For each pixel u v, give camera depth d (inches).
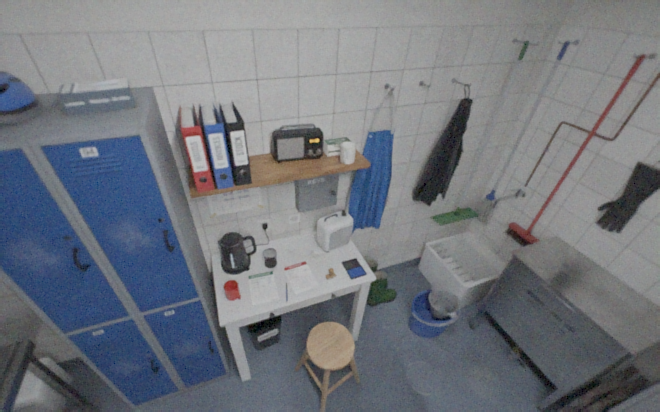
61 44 41.69
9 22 38.67
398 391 78.21
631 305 61.42
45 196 36.32
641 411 56.03
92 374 79.33
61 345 74.92
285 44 51.83
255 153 62.23
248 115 56.95
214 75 50.80
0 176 33.40
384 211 88.38
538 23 67.87
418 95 68.01
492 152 89.79
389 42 58.19
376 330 91.60
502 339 90.47
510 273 74.81
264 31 49.52
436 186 78.23
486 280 92.36
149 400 72.00
